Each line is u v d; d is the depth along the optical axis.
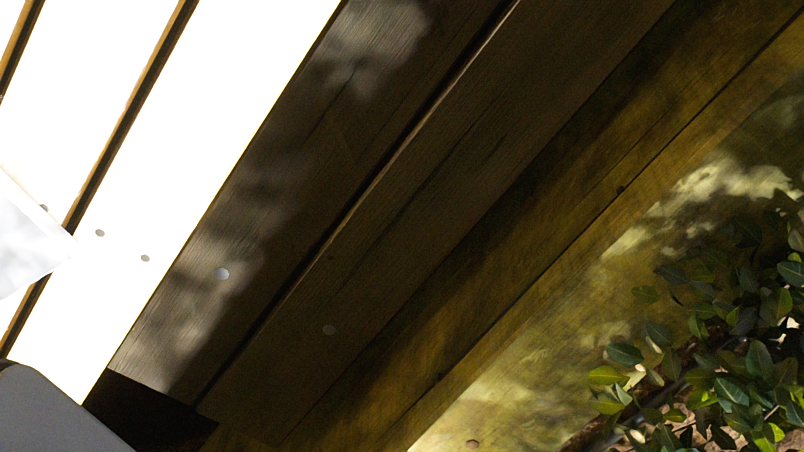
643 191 0.746
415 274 1.045
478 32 0.868
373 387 1.155
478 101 0.908
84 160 0.617
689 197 0.723
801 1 0.727
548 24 0.857
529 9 0.848
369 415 1.117
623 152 0.868
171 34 1.355
